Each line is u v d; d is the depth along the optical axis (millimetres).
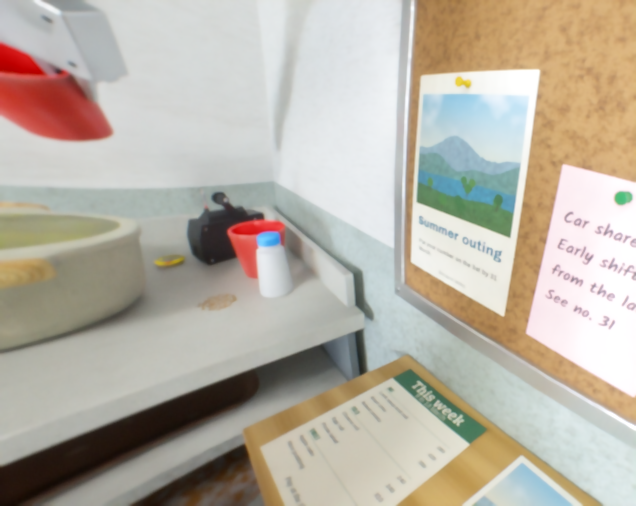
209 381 364
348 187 512
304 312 498
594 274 229
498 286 299
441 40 282
